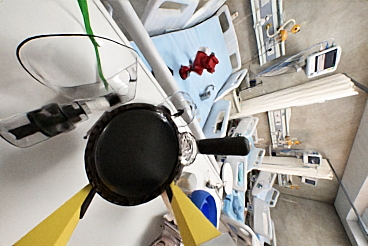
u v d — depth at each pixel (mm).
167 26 812
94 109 142
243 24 1602
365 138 1615
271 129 2326
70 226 60
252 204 2534
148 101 281
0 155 118
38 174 136
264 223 2410
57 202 144
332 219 2767
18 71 134
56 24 166
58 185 147
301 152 2397
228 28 1709
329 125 1869
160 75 353
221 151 268
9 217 118
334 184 2530
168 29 859
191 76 997
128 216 209
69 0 182
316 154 1995
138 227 220
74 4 187
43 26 155
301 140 2258
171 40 826
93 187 79
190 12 887
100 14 219
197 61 711
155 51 325
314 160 2026
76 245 152
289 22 1392
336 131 1875
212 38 1415
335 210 2836
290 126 2188
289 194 3536
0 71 125
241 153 237
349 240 2454
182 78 862
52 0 166
